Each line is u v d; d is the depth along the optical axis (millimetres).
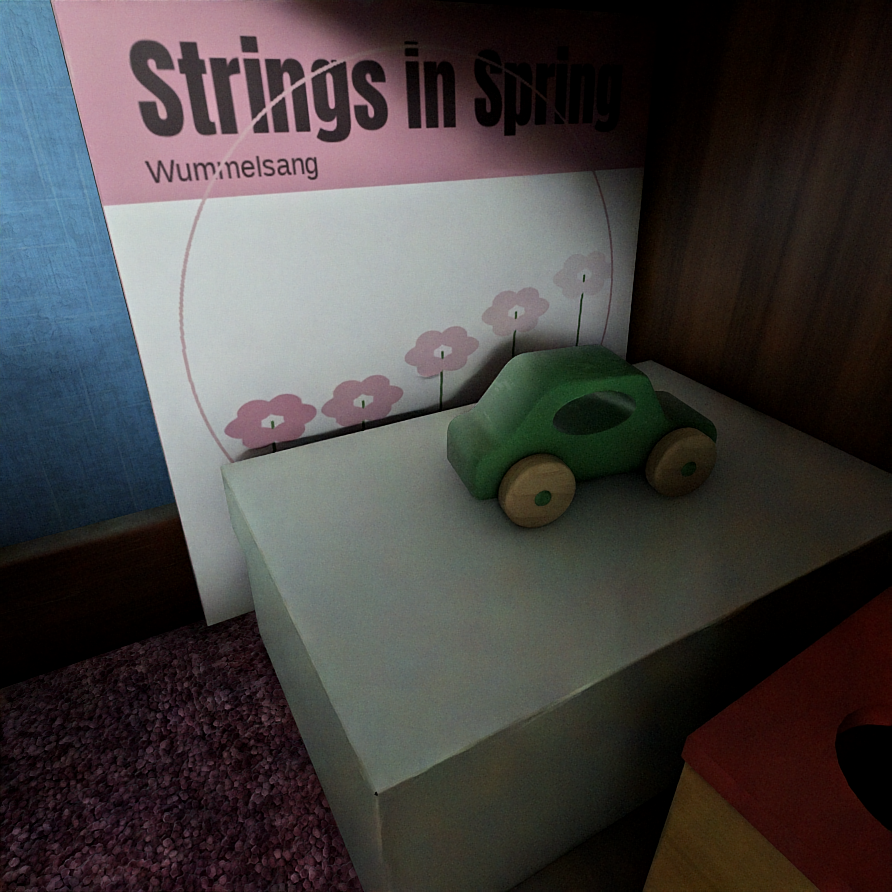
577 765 234
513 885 255
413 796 182
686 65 373
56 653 440
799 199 334
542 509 268
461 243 364
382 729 190
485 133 346
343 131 310
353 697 200
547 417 261
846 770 263
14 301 349
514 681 205
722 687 269
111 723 413
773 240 352
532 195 375
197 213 292
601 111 376
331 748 218
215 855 343
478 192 357
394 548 262
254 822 360
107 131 265
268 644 342
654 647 218
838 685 170
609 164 393
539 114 358
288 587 242
